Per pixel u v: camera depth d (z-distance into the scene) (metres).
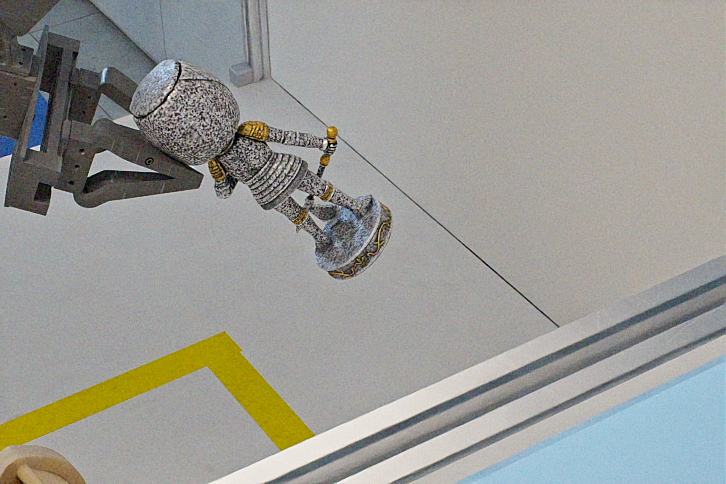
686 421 0.330
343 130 1.676
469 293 1.483
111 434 1.349
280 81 1.765
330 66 1.652
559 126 1.337
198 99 1.010
